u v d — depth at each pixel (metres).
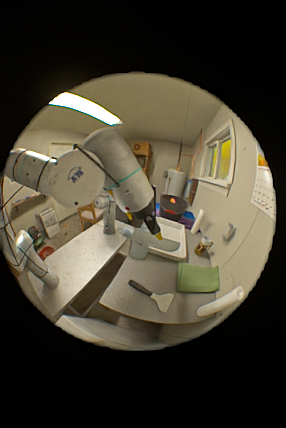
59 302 0.208
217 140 0.546
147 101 0.543
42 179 0.129
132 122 1.227
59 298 0.235
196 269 0.406
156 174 2.508
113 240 0.860
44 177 0.132
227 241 0.362
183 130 1.141
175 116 0.768
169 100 0.437
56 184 0.094
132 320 0.523
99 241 0.813
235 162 0.315
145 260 0.498
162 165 2.342
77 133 1.403
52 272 0.341
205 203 0.877
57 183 0.094
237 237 0.282
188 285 0.319
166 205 0.870
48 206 1.435
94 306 0.561
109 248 0.761
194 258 0.511
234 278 0.171
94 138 0.118
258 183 0.128
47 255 0.996
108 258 0.663
